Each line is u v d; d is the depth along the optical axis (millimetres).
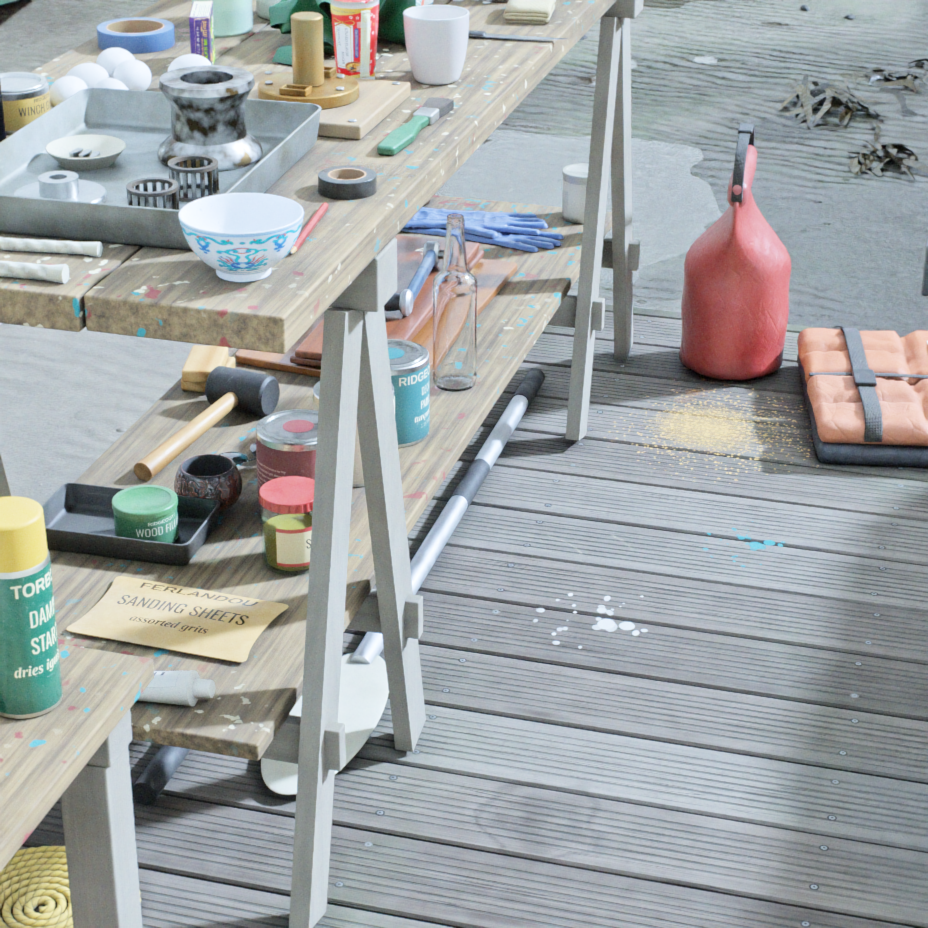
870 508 3319
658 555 3170
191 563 2573
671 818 2549
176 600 2467
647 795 2594
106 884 1911
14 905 2368
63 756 1745
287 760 2308
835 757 2673
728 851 2489
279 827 2527
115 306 1945
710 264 3680
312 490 2536
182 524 2661
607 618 3003
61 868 2432
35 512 1739
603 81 3367
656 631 2960
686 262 3743
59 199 2063
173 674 2271
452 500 3263
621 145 3556
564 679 2841
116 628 2412
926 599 3052
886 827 2536
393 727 2648
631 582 3090
